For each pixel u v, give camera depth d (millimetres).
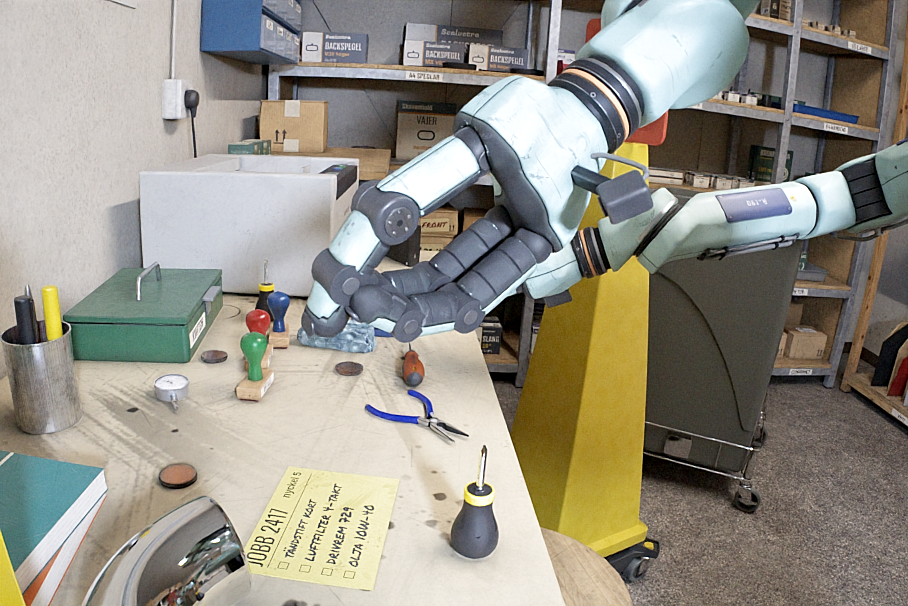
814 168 2859
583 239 734
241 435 619
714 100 2271
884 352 2453
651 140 1162
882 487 1888
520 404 1463
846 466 2030
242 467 564
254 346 685
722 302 1668
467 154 331
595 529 1392
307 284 1046
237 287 1044
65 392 579
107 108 964
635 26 361
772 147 2811
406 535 492
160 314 756
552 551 879
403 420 672
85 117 888
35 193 762
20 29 669
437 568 456
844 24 2546
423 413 699
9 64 659
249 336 689
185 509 376
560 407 1337
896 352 2445
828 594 1401
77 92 851
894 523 1683
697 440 1805
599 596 789
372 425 664
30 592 347
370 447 620
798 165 2848
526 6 2542
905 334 2429
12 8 642
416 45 2381
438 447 630
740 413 1719
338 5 2481
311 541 472
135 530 457
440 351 878
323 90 2588
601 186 326
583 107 354
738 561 1549
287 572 435
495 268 374
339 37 2212
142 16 1056
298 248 1027
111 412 633
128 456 557
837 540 1619
